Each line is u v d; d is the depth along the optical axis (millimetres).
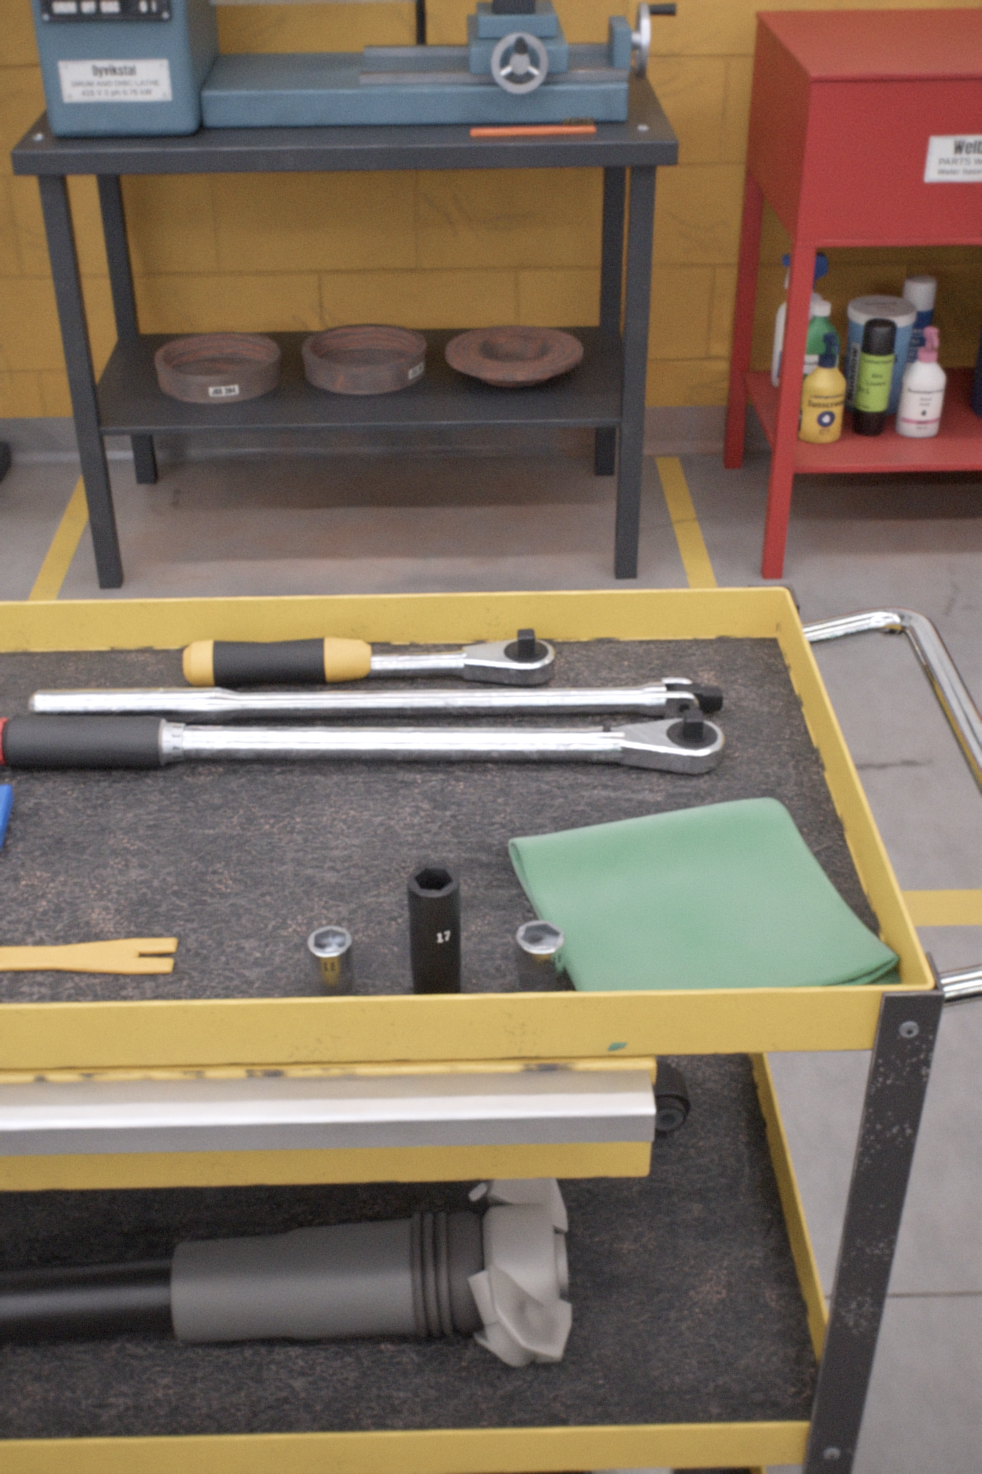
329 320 3417
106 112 2648
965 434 3108
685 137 3230
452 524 3298
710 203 3301
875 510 3331
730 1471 1381
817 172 2682
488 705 1101
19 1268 1118
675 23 3115
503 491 3423
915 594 3038
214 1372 1108
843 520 3295
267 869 978
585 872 956
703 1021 840
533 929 875
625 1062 855
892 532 3249
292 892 959
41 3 2543
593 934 913
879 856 927
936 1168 1900
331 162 2639
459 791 1042
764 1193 1231
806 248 2750
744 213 3212
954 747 2619
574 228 3323
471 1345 1123
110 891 962
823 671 2815
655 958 896
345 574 3126
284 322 3418
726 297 3407
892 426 3143
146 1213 1221
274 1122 829
